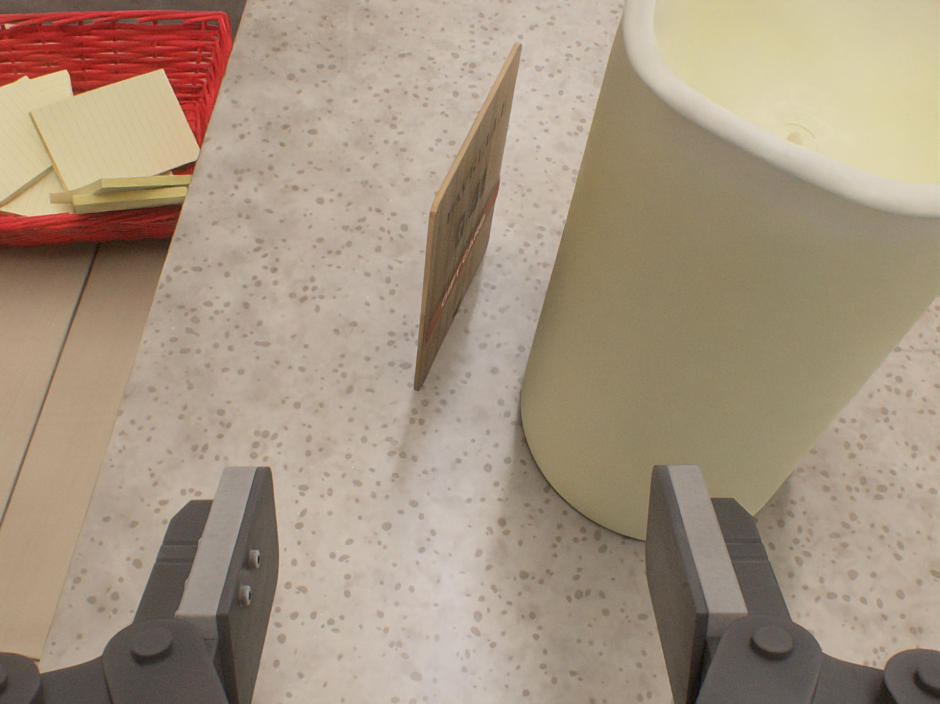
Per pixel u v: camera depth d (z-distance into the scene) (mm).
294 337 324
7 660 139
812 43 226
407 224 345
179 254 334
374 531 298
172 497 298
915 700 134
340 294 332
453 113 367
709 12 220
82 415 1127
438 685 280
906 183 175
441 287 287
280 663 280
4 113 1194
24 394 1134
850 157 218
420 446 311
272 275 333
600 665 286
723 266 196
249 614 163
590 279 233
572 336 253
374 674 280
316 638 283
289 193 347
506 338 329
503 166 359
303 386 316
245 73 368
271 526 182
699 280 203
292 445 308
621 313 227
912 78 220
